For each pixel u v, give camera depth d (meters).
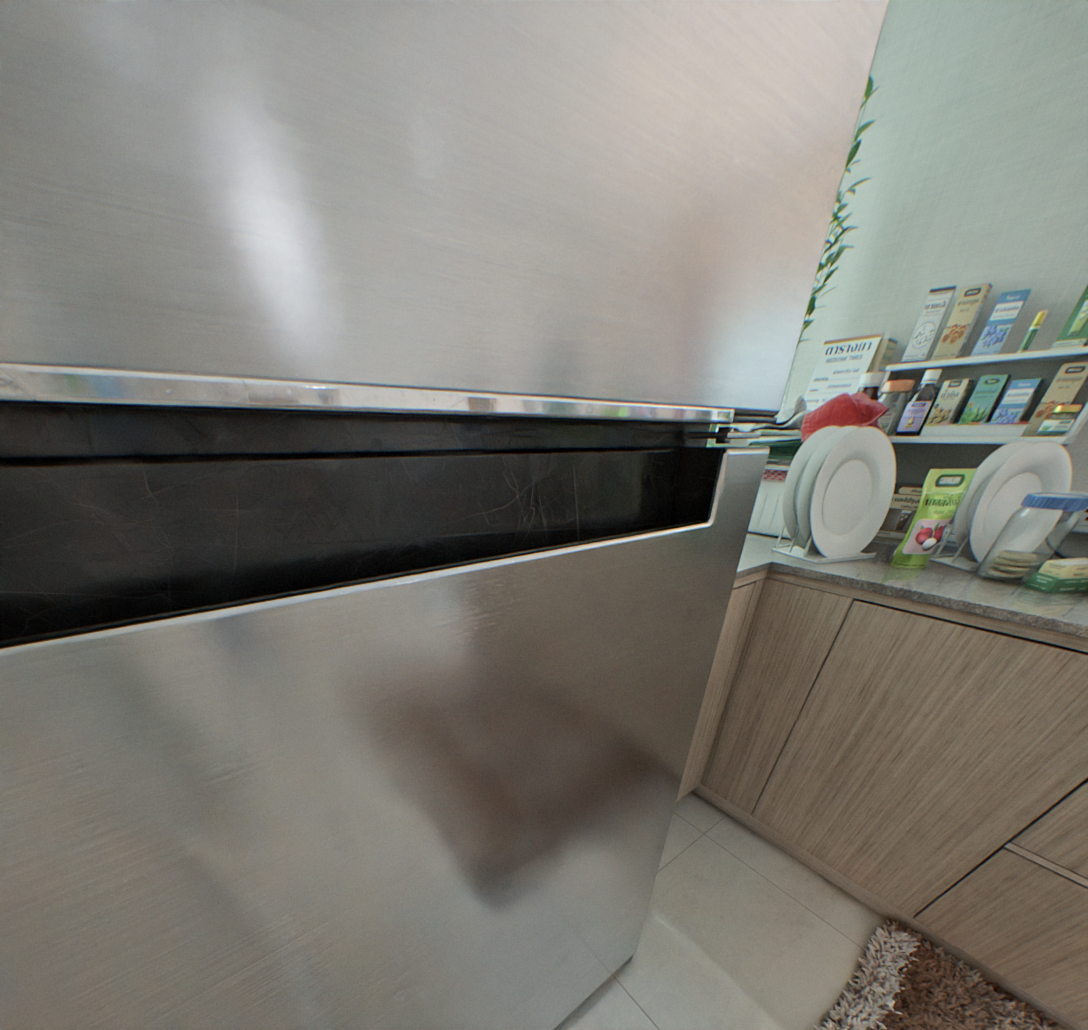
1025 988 0.893
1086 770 0.673
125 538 0.158
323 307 0.133
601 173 0.161
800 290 0.255
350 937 0.301
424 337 0.152
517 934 0.491
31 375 0.106
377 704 0.218
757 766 1.197
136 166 0.101
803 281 0.253
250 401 0.133
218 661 0.164
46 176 0.095
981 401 0.917
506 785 0.326
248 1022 0.280
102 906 0.183
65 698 0.141
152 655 0.150
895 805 0.938
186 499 0.163
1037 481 0.802
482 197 0.143
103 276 0.106
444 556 0.240
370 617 0.192
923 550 0.843
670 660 0.387
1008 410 0.894
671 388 0.232
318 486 0.186
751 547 1.023
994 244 0.856
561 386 0.193
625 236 0.177
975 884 0.879
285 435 0.184
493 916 0.427
